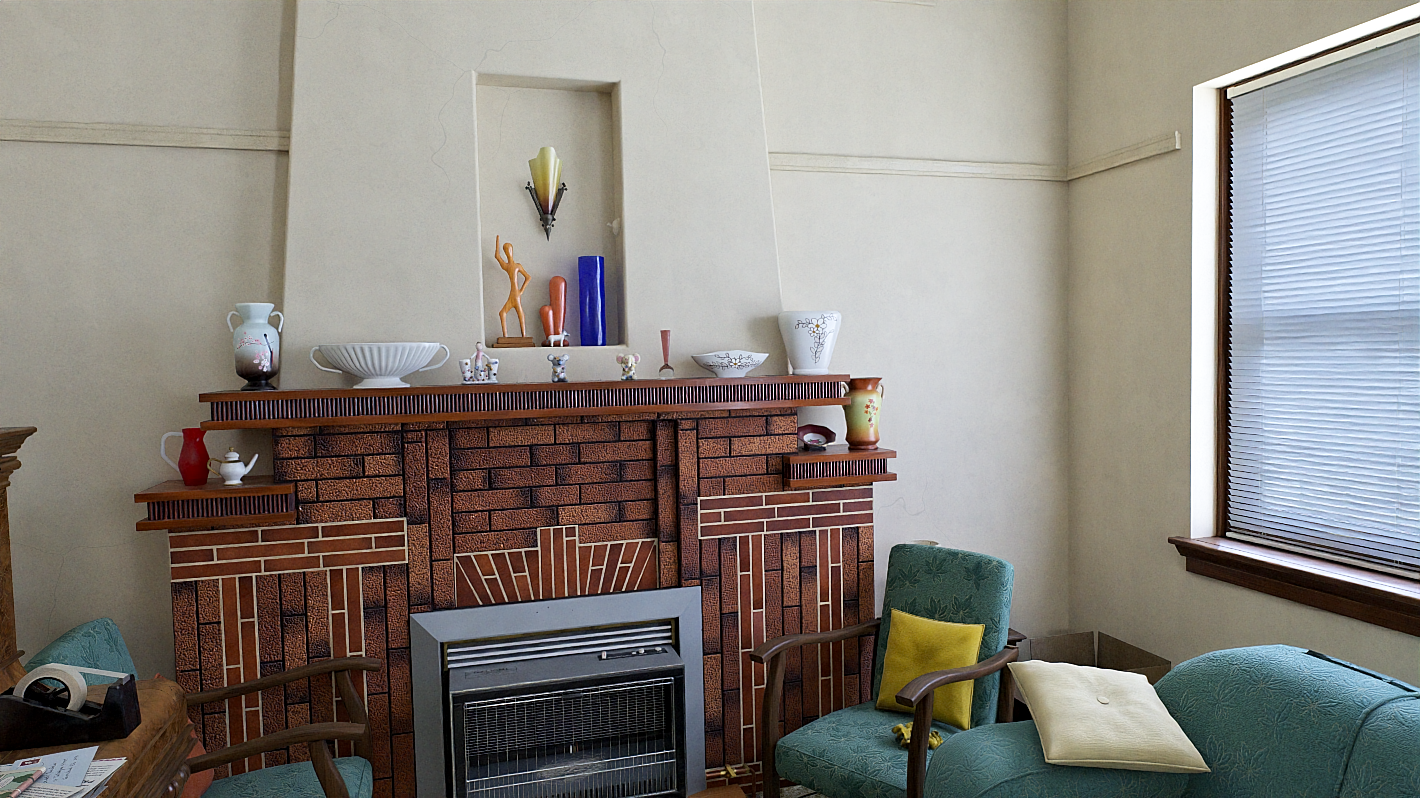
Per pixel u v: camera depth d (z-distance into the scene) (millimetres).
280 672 2525
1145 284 3092
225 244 2655
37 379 2537
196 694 2449
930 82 3276
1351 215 2502
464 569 2705
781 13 3105
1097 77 3281
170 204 2610
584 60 2826
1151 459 3095
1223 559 2776
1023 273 3422
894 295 3274
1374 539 2472
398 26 2669
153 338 2613
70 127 2514
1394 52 2373
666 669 2649
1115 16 3183
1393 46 2365
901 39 3236
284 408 2473
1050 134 3428
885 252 3256
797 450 2951
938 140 3296
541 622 2709
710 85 2943
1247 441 2847
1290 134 2672
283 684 2545
